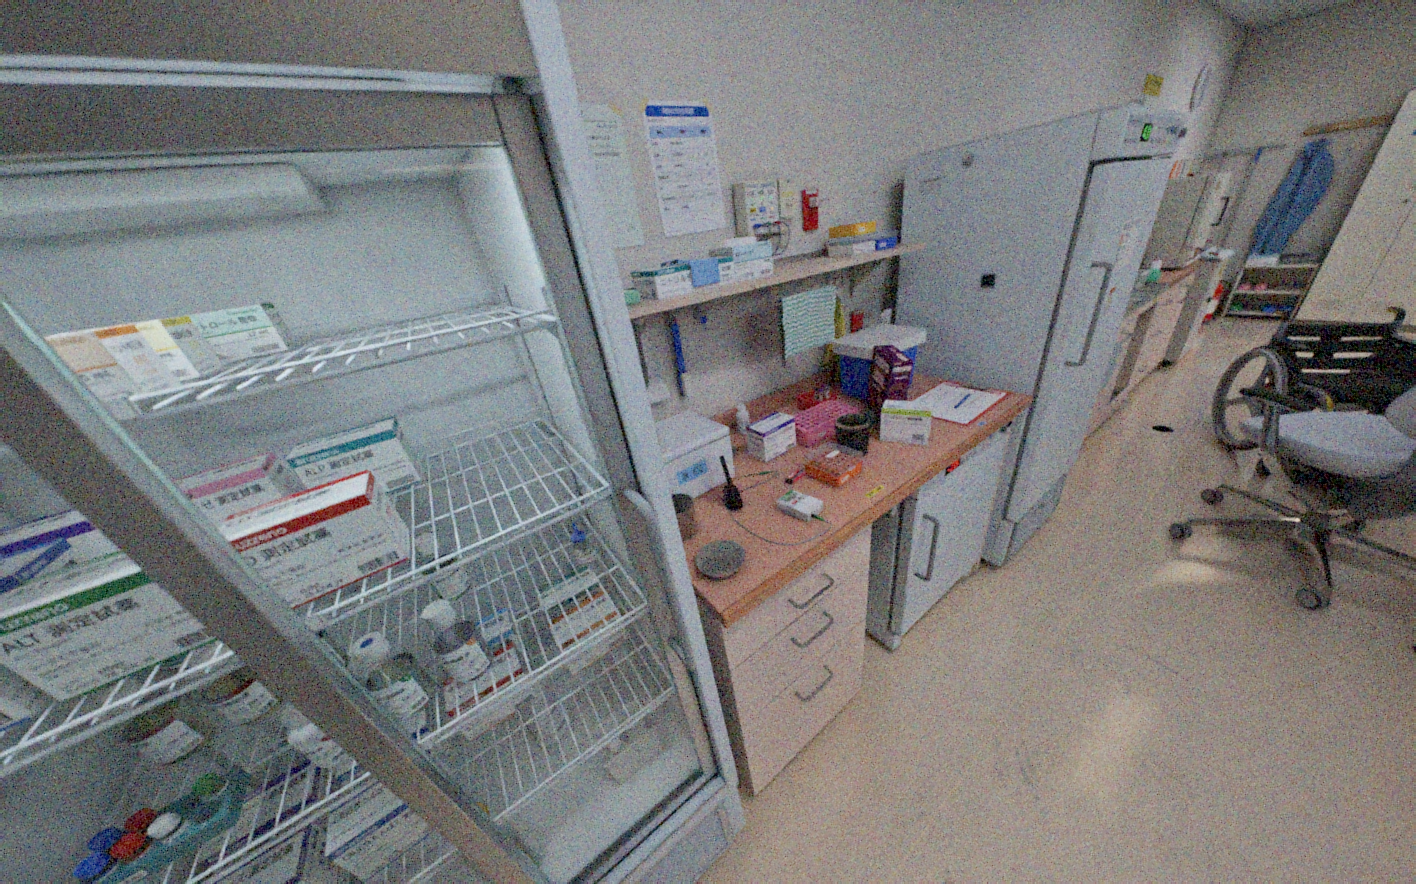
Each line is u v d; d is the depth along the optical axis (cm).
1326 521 151.4
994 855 99.6
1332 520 155.8
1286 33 348.1
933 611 162.8
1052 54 189.0
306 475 58.2
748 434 118.4
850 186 141.6
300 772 64.3
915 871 99.1
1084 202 110.4
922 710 131.3
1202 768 108.2
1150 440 245.4
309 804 61.4
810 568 88.6
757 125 114.2
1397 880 86.0
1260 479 202.7
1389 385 178.4
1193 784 105.6
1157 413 271.6
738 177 115.9
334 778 63.0
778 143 119.9
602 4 85.1
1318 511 152.8
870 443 119.2
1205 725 116.6
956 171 130.6
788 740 111.2
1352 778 101.7
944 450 110.5
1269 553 164.2
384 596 43.8
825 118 126.6
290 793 61.7
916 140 153.6
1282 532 159.5
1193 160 369.5
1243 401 218.3
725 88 105.7
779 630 89.3
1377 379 187.4
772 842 107.7
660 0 90.9
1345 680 121.0
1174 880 91.5
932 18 139.1
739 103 109.1
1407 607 137.0
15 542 44.8
